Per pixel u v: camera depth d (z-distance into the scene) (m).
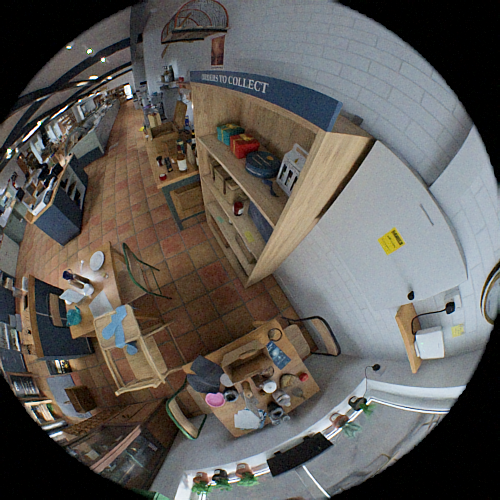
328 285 1.023
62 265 1.627
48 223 1.264
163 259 1.863
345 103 0.362
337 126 0.293
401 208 0.324
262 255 0.884
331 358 1.141
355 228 0.544
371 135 0.357
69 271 0.949
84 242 1.854
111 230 1.987
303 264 1.220
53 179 1.193
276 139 0.817
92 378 1.011
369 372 0.610
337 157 0.354
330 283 0.995
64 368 0.823
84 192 2.211
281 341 0.906
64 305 1.080
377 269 0.499
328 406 0.570
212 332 1.546
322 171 0.386
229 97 0.780
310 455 0.245
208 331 1.547
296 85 0.218
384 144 0.284
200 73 0.457
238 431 0.581
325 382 0.852
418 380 0.216
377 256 0.483
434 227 0.222
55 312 0.754
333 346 0.851
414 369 0.265
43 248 1.679
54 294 0.830
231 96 0.778
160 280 1.745
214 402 0.686
